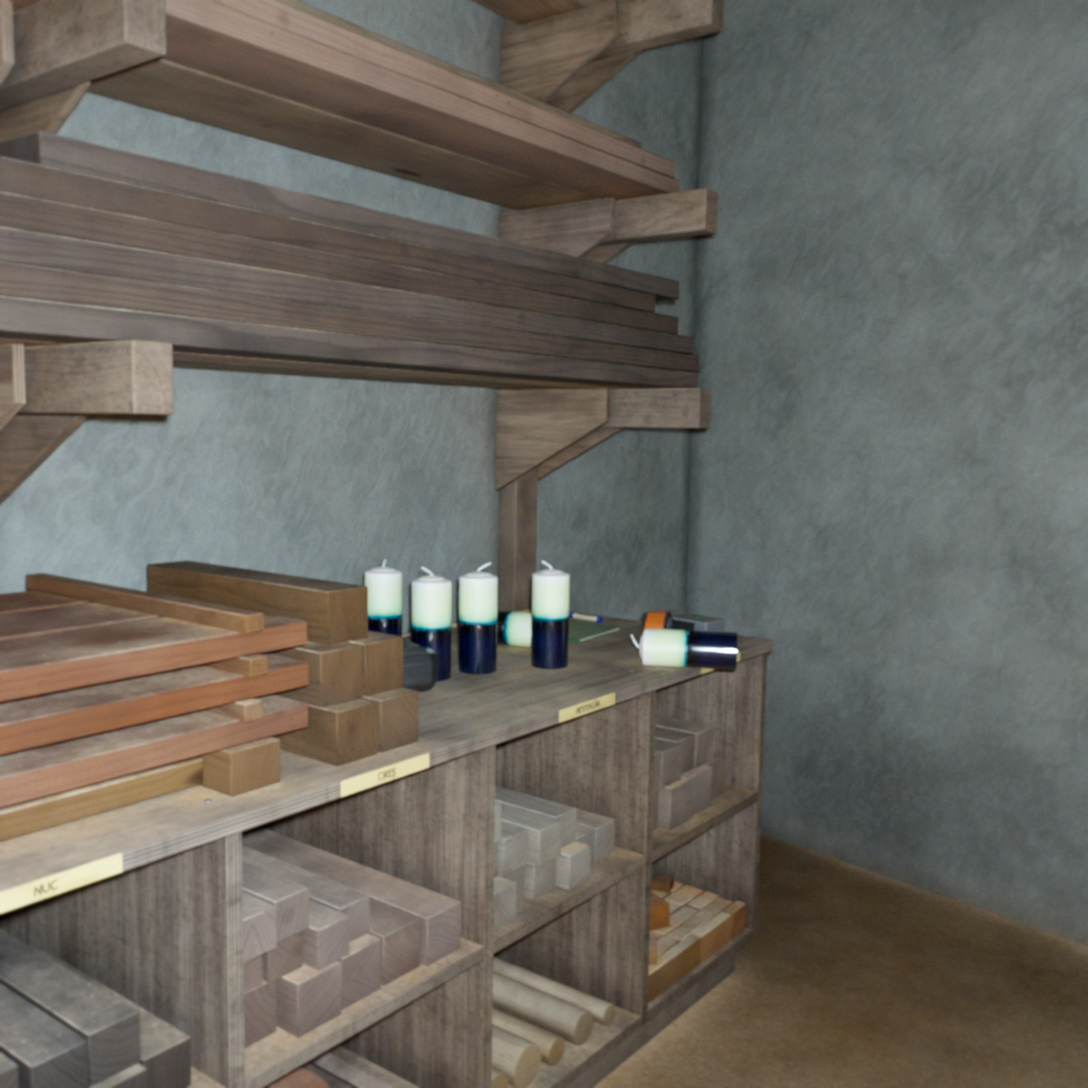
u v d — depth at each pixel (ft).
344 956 3.839
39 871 2.837
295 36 4.033
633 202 6.331
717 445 8.810
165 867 3.517
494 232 6.836
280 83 4.334
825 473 8.074
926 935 6.973
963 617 7.341
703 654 5.345
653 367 5.917
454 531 6.752
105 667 3.095
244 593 4.173
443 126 4.908
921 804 7.654
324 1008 3.759
